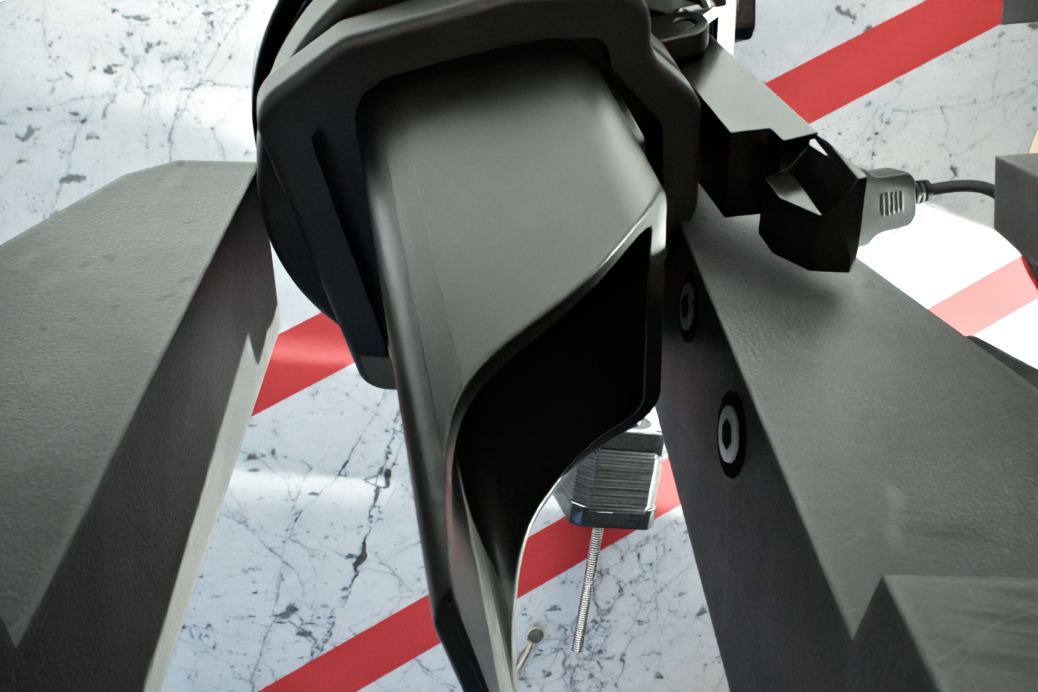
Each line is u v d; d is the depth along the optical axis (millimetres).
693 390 96
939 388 81
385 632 432
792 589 66
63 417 67
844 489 68
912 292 457
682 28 103
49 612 55
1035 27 438
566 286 63
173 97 355
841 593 59
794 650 66
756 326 86
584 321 112
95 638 62
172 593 79
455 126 78
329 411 400
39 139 347
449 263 66
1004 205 114
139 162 358
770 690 70
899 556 63
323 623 424
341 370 397
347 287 99
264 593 413
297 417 397
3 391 69
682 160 98
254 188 106
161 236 91
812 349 84
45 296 81
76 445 65
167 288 83
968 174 448
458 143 76
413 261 67
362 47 79
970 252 460
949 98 436
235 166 107
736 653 79
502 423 103
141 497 70
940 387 81
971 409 78
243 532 404
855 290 94
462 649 55
